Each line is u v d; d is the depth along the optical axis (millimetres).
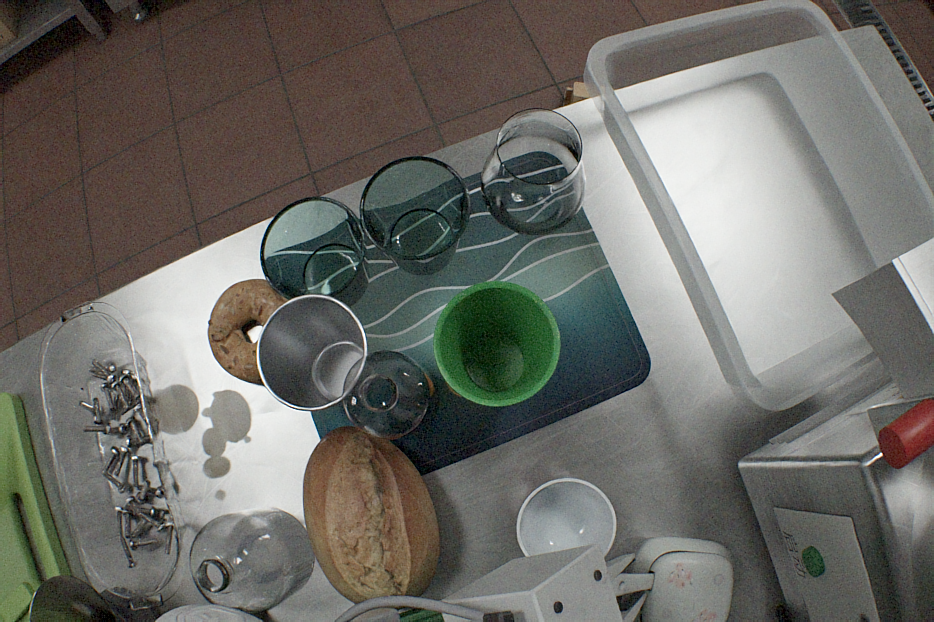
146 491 503
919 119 605
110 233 1413
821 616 408
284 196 1429
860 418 405
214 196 1430
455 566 511
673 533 516
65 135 1476
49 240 1411
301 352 516
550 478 527
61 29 1562
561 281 560
